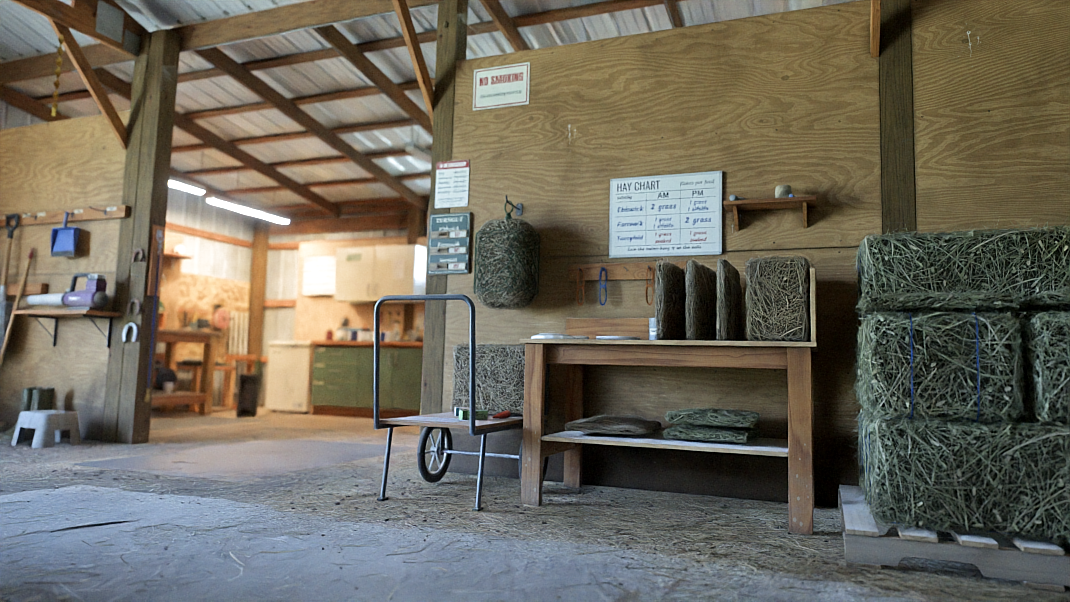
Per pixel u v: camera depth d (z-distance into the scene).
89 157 5.426
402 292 8.146
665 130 3.780
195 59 5.958
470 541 2.496
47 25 5.682
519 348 3.655
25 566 2.060
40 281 5.488
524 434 3.207
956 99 3.285
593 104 3.946
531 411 3.206
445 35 4.350
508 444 3.929
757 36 3.651
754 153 3.597
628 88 3.880
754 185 3.581
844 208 3.415
